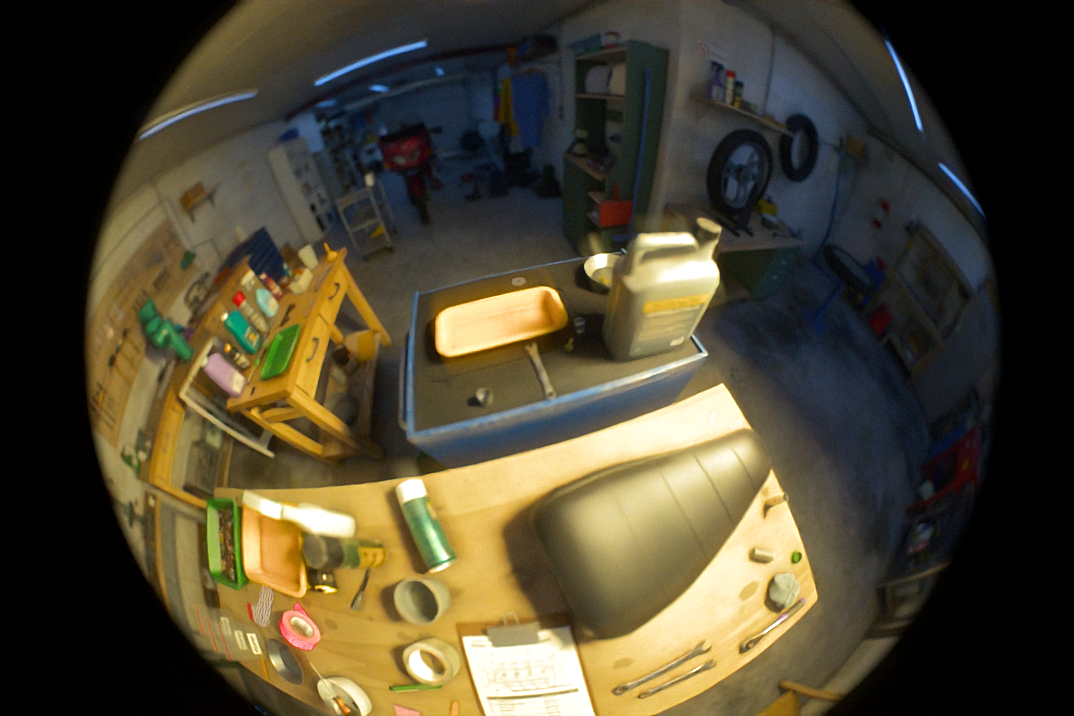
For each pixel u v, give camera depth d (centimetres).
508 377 55.1
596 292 70.2
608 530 37.3
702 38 69.3
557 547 35.5
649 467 44.8
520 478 52.6
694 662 23.4
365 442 118.3
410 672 21.5
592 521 38.2
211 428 100.2
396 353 181.5
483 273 233.9
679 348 56.9
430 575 39.2
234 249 159.6
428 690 20.9
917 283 99.5
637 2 72.2
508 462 54.8
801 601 23.4
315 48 69.5
